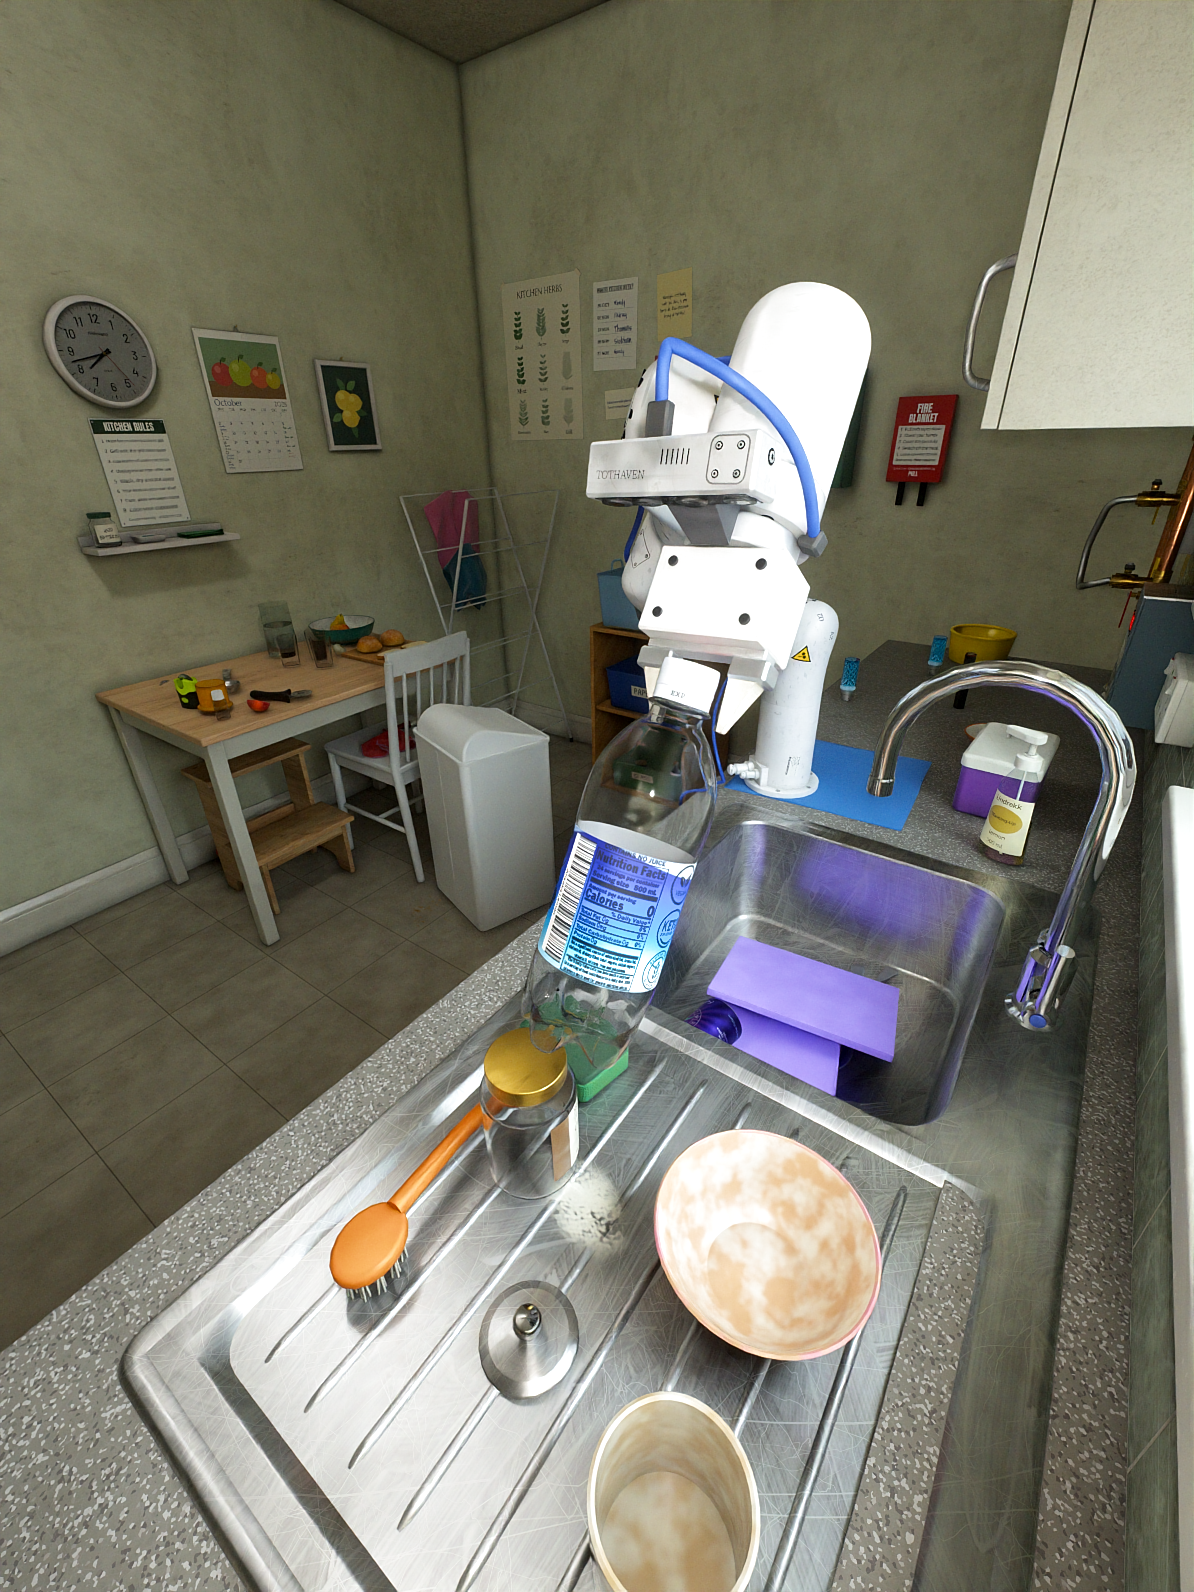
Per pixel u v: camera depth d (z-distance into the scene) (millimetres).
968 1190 543
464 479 3215
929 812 1085
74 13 1783
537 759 2123
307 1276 500
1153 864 866
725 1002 944
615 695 2982
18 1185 1506
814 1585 362
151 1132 1616
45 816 2197
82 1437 418
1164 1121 521
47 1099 1703
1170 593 1039
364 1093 634
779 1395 434
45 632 2072
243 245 2231
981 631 1826
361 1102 626
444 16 2354
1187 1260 344
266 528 2528
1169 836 701
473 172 2797
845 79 2014
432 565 3194
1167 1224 452
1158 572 1255
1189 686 838
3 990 2047
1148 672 1061
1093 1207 531
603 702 3073
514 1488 396
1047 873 931
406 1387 438
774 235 2268
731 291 2408
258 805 2784
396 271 2678
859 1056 872
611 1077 639
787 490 348
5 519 1931
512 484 3286
